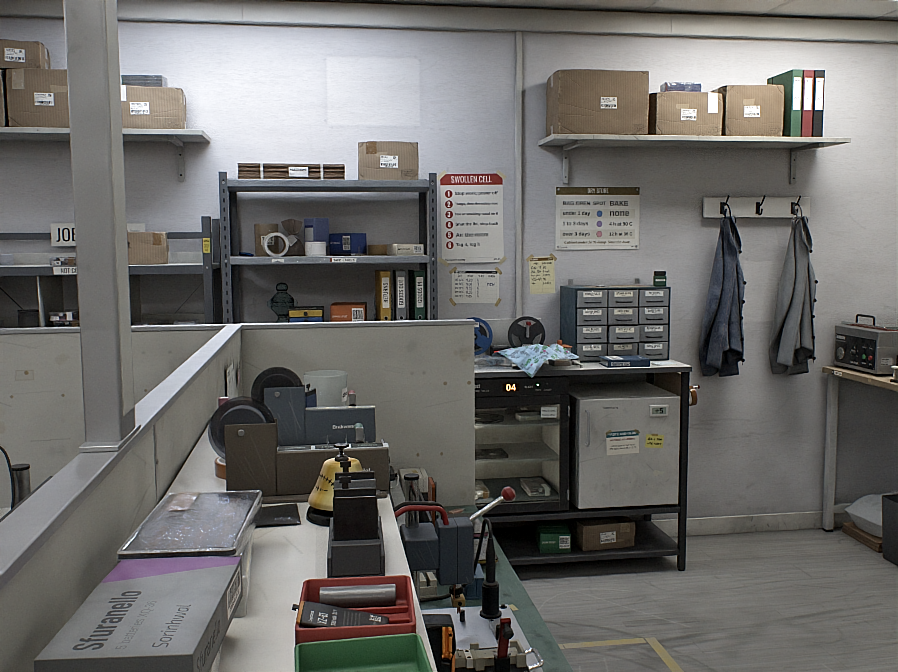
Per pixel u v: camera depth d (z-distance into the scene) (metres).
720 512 4.570
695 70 4.312
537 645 1.554
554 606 3.674
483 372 3.808
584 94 3.964
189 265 3.678
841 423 4.622
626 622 3.515
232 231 4.035
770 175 4.424
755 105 4.095
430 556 1.473
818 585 3.880
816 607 3.648
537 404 3.879
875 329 4.279
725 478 4.555
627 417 3.945
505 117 4.197
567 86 3.951
